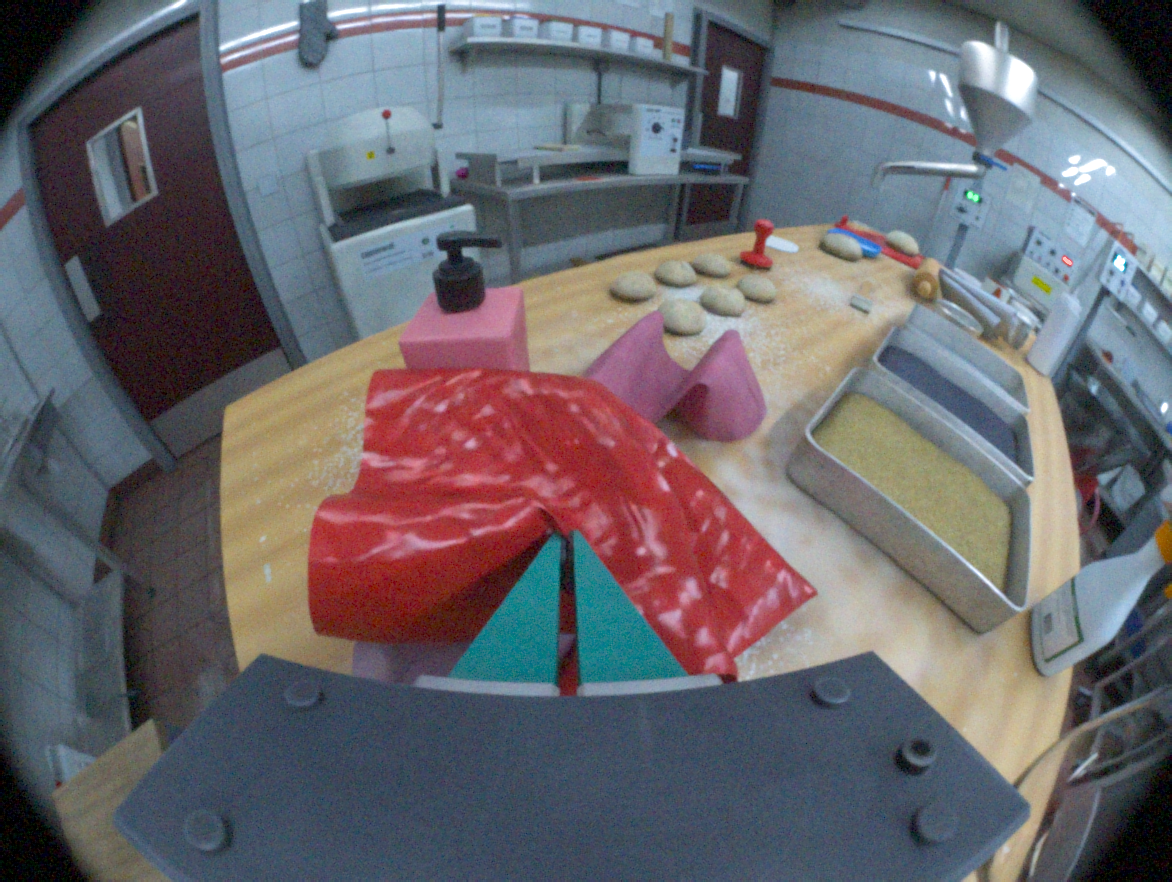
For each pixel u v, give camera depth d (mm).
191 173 819
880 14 1179
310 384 403
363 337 1345
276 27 641
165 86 462
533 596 112
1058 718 113
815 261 766
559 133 1845
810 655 213
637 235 2729
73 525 544
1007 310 508
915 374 406
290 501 287
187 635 854
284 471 310
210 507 1254
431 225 1250
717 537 240
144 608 860
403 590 137
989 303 549
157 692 661
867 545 269
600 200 2331
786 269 696
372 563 131
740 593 218
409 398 217
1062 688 131
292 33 711
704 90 2107
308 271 1505
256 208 1148
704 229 3110
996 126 819
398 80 1174
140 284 891
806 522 287
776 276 659
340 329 1798
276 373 1653
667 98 2035
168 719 613
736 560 230
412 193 1470
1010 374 437
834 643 216
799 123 2380
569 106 1696
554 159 1426
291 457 323
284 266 1404
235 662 846
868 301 605
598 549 182
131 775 91
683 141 1913
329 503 139
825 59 1814
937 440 321
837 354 472
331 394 389
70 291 585
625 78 1785
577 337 466
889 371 402
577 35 1324
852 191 2386
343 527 132
